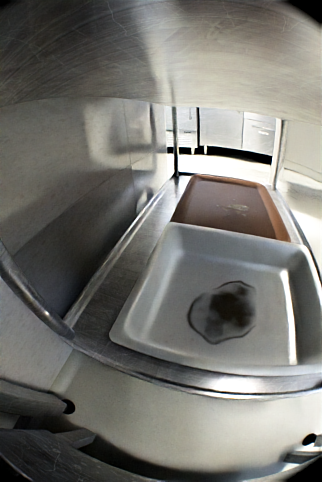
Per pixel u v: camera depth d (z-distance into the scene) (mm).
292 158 802
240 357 198
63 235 287
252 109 375
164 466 120
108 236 431
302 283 241
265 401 201
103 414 232
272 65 55
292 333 200
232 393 156
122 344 183
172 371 200
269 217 455
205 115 1449
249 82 117
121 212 473
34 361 226
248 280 308
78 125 254
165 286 320
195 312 273
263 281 299
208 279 324
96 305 300
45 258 254
